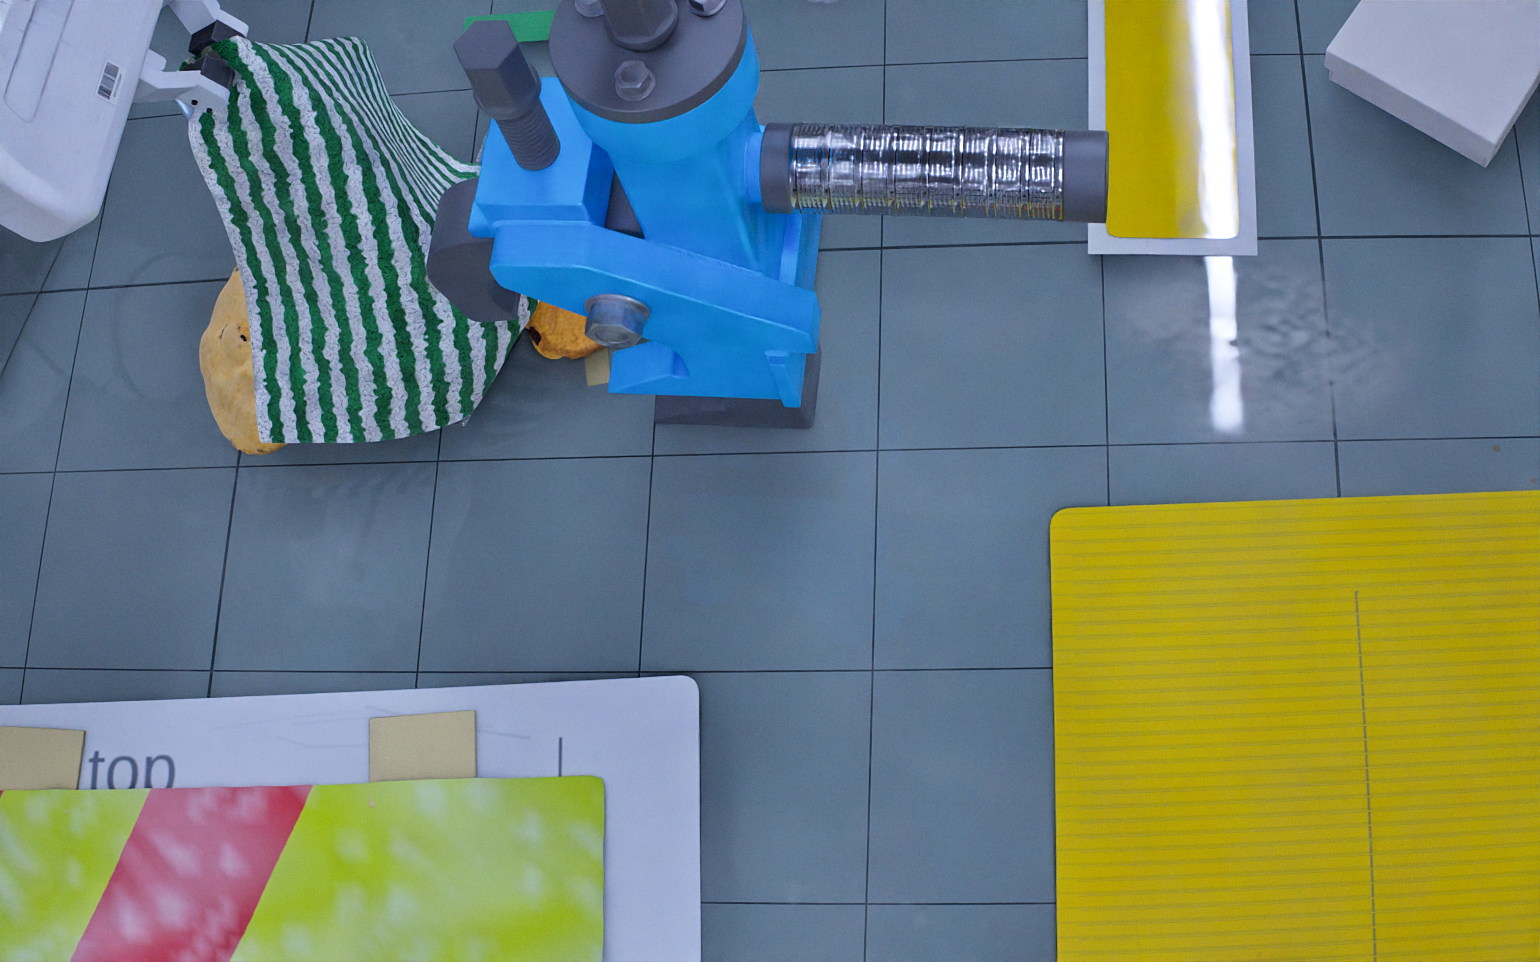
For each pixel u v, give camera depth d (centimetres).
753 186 74.3
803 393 89.6
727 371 82.5
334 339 90.0
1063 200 72.1
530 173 75.3
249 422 93.3
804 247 83.0
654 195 73.3
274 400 91.7
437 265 82.1
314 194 85.6
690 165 71.0
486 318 86.4
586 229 75.7
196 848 89.1
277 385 91.4
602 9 67.8
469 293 84.2
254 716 91.2
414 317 89.4
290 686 92.9
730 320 78.1
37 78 74.2
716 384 83.8
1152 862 83.0
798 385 83.1
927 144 72.7
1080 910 82.7
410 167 90.9
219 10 81.9
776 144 73.6
